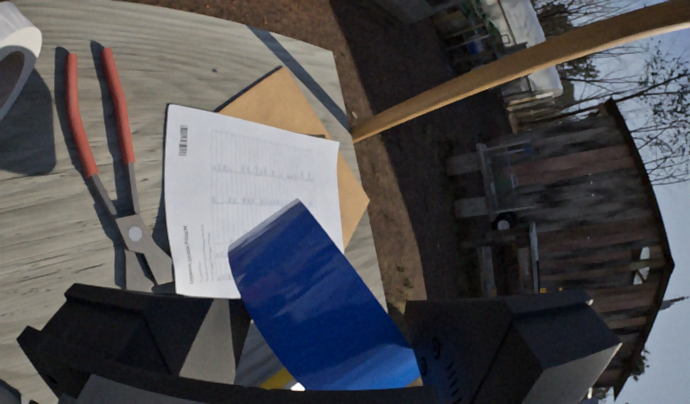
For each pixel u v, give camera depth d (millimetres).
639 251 4826
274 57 432
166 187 283
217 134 339
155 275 250
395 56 2733
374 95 2259
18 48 110
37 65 171
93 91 224
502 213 5009
